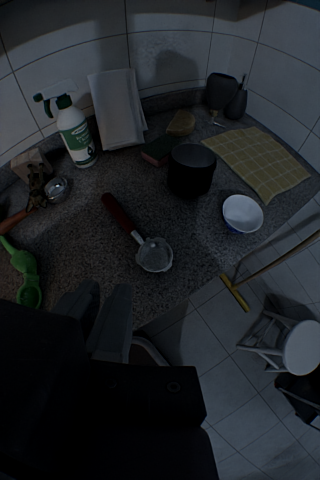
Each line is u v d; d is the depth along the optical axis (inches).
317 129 15.68
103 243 14.14
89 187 16.38
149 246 13.39
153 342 41.67
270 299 46.01
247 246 14.34
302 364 24.10
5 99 9.54
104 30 9.32
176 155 14.66
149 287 12.90
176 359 40.00
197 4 9.09
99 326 3.05
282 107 17.96
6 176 15.50
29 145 15.59
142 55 13.94
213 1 8.53
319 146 16.83
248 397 34.97
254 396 34.96
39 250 13.69
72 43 9.03
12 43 5.30
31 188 13.56
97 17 7.60
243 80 17.06
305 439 24.63
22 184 16.76
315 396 28.75
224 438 29.35
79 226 14.70
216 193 16.36
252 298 46.50
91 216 15.10
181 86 20.39
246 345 41.32
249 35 13.00
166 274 13.32
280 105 18.00
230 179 17.14
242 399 34.82
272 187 16.69
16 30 4.37
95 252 13.82
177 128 18.76
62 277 12.89
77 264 13.37
